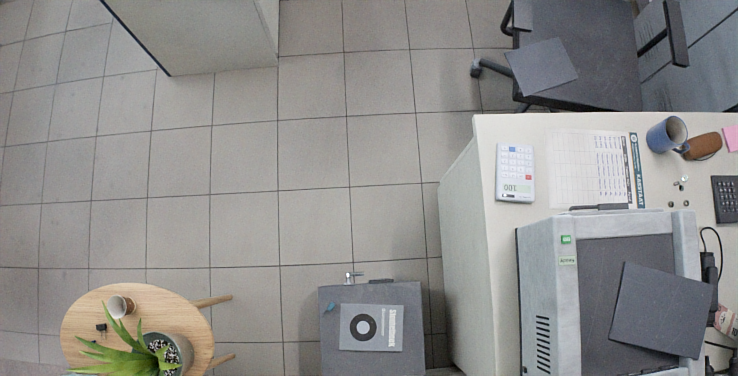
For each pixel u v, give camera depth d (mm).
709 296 765
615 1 1426
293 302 1723
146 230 1778
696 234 805
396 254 1763
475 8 1994
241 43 1703
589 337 799
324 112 1882
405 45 1949
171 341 1099
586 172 1072
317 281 1741
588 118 1103
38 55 1953
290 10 1986
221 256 1758
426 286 1738
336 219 1791
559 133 1093
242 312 1713
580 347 765
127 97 1899
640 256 832
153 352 1100
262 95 1898
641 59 1769
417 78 1916
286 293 1730
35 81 1923
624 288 807
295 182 1820
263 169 1831
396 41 1953
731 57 1217
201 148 1849
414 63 1931
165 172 1828
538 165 1076
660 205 1056
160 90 1905
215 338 1690
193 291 1727
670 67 1570
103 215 1787
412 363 1394
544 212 1052
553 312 798
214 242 1769
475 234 1223
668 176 1072
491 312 1013
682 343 759
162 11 1421
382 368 1391
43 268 1736
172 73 1889
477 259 1209
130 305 1188
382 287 1444
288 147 1850
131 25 1474
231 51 1758
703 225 1045
